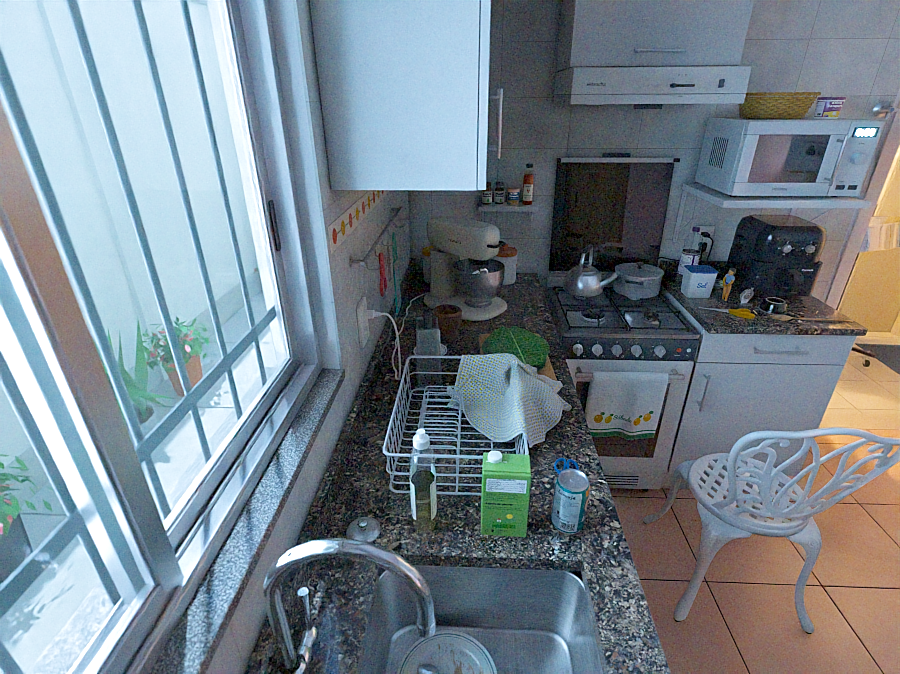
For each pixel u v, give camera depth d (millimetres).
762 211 2183
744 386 1955
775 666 1580
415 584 559
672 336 1846
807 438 1271
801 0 1828
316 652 755
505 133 2085
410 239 2315
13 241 384
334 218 1061
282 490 790
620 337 1859
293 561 550
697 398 1991
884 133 2024
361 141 980
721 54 1638
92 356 462
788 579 1863
